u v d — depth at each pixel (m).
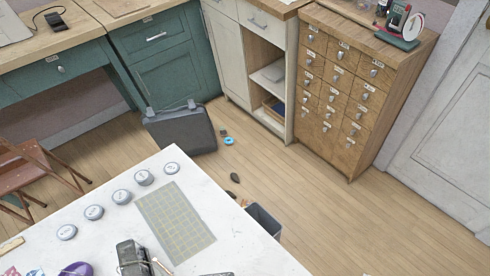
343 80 1.270
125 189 0.692
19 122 1.730
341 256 1.602
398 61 1.002
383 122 1.398
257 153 1.977
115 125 2.093
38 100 1.721
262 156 1.964
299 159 1.955
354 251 1.619
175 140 1.688
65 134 1.963
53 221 0.663
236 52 1.649
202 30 1.741
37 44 1.266
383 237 1.666
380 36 1.059
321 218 1.724
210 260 0.621
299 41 1.310
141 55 1.588
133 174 0.735
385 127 1.495
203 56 1.873
